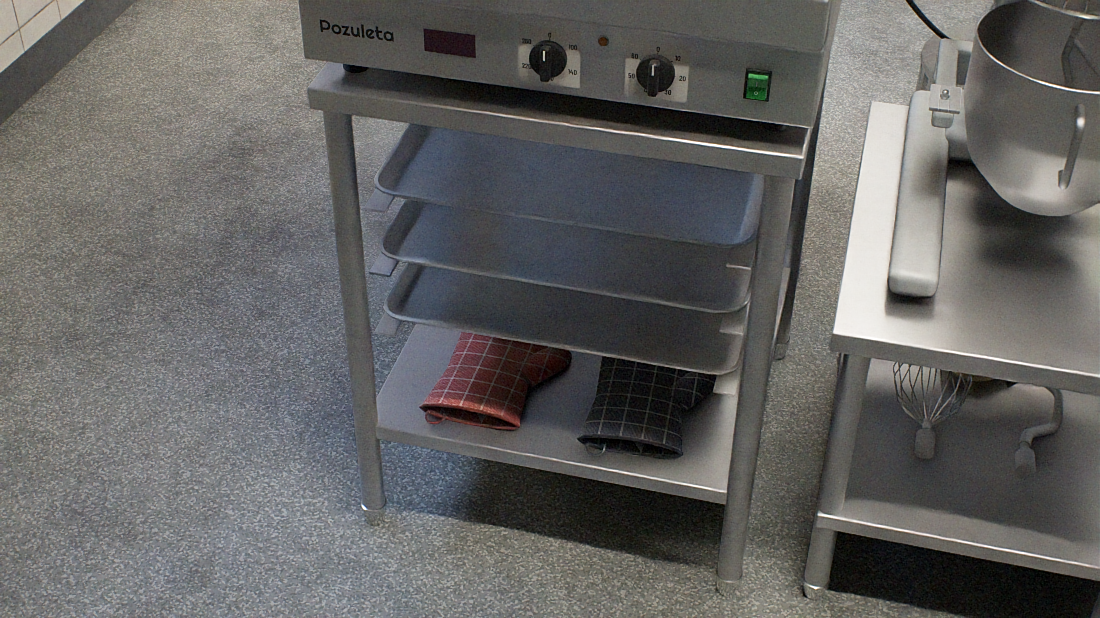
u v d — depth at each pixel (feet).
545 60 5.115
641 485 6.432
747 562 6.852
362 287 6.130
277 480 7.246
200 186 9.344
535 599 6.658
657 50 5.071
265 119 10.017
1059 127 5.305
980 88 5.504
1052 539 6.218
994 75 5.400
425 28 5.255
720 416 6.714
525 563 6.830
